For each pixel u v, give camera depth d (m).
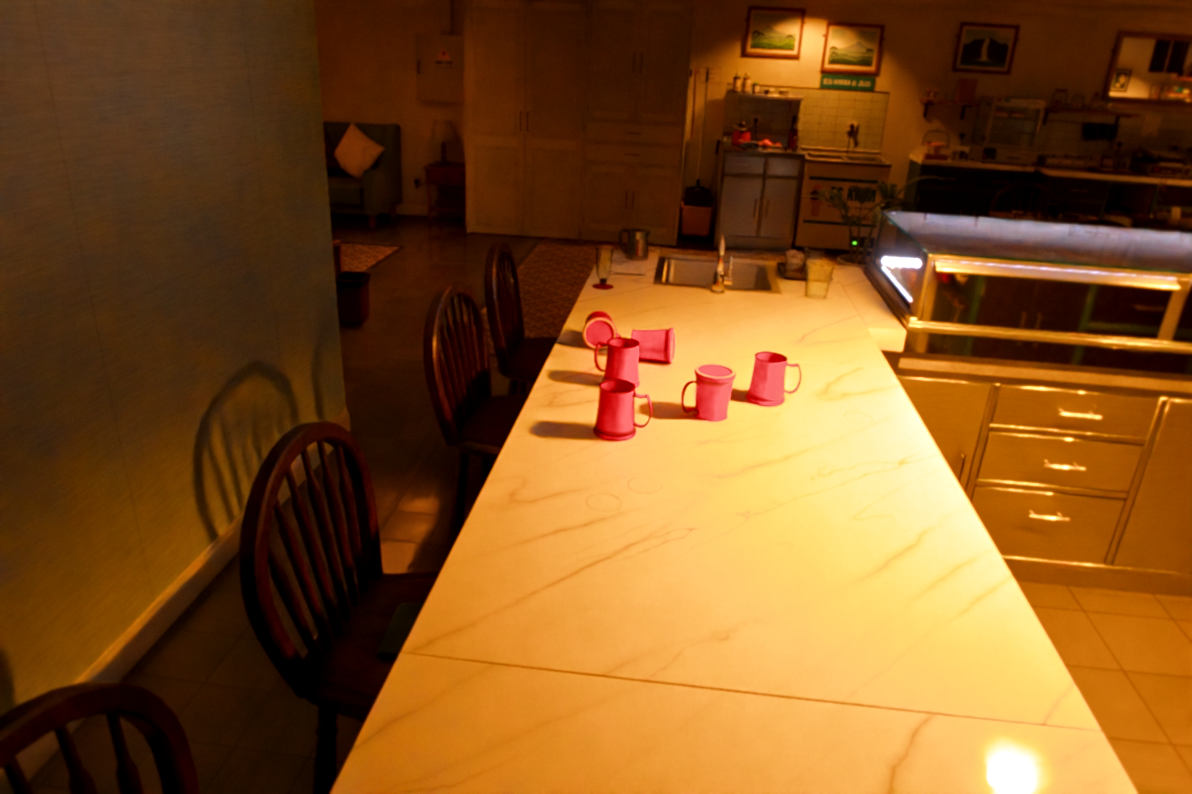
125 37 2.094
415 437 3.777
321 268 3.391
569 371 2.095
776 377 1.917
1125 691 2.409
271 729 2.148
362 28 7.895
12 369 1.829
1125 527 2.738
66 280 1.972
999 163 7.376
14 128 1.771
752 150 7.339
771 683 1.084
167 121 2.301
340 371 3.681
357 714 1.391
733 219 7.595
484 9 7.060
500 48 7.164
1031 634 1.197
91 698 0.906
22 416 1.870
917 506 1.534
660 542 1.386
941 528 1.464
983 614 1.238
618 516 1.457
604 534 1.402
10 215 1.784
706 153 7.968
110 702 0.933
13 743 0.805
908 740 1.000
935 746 0.992
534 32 7.085
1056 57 7.267
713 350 2.289
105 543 2.197
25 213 1.825
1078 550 2.790
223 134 2.587
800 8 7.358
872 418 1.903
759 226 7.591
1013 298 2.476
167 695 2.239
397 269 6.506
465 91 7.340
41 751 1.991
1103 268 2.409
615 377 1.982
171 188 2.349
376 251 7.027
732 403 1.949
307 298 3.288
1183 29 7.051
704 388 1.821
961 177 7.375
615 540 1.386
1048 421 2.625
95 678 2.175
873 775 0.948
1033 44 7.251
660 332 2.148
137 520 2.327
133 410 2.269
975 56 7.342
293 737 2.128
